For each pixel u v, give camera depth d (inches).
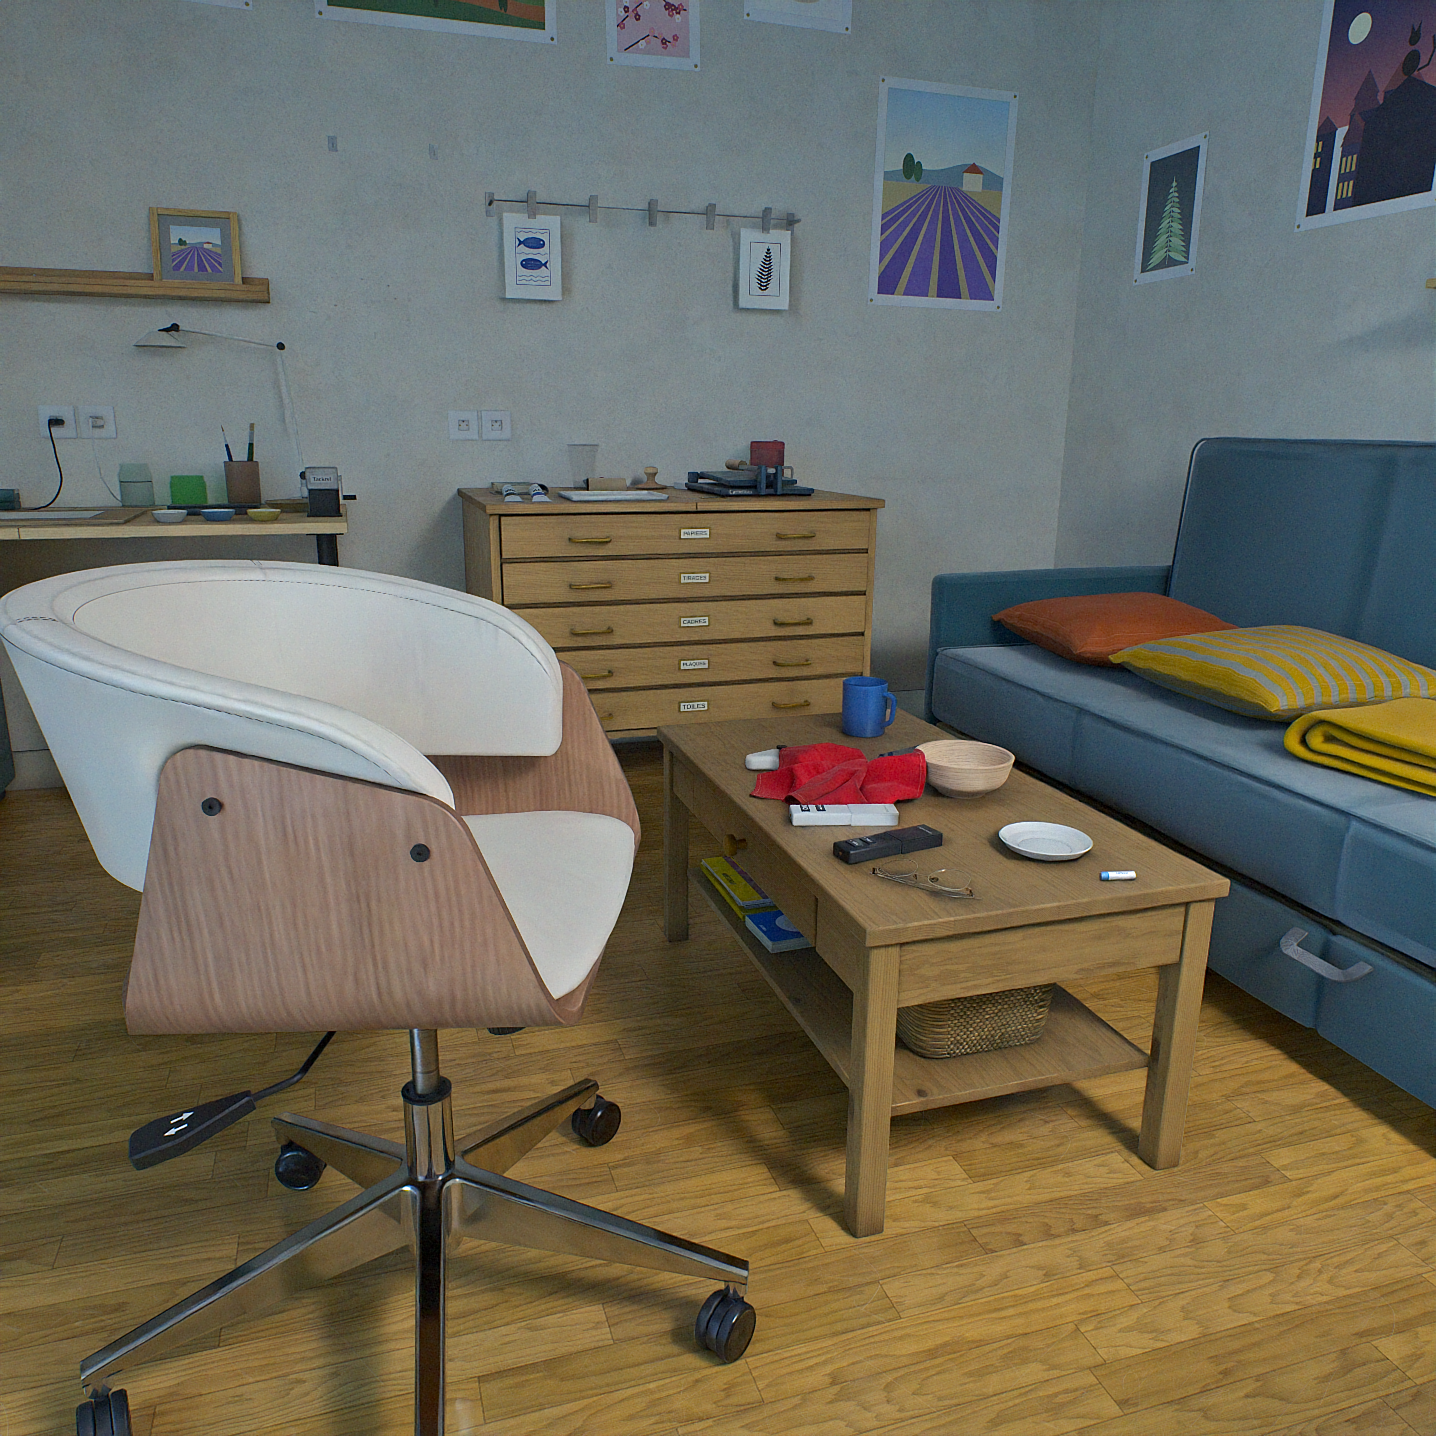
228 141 109.02
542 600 103.82
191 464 114.95
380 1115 63.15
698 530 106.63
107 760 33.12
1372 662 79.75
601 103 118.37
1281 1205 56.57
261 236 111.85
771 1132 61.98
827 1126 62.56
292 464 117.84
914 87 127.92
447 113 114.20
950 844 59.20
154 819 33.07
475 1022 34.71
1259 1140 61.70
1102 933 54.15
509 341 121.41
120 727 32.25
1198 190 119.84
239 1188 57.06
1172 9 121.74
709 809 72.71
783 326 130.17
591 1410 44.47
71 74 103.96
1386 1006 62.04
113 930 85.50
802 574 111.09
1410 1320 49.36
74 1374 45.91
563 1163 59.23
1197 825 74.99
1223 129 116.04
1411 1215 55.94
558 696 50.48
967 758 69.62
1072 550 145.07
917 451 139.17
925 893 53.00
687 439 129.99
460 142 115.21
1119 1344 47.92
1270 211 111.01
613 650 107.10
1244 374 115.61
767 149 124.72
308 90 110.01
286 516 104.00
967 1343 47.89
